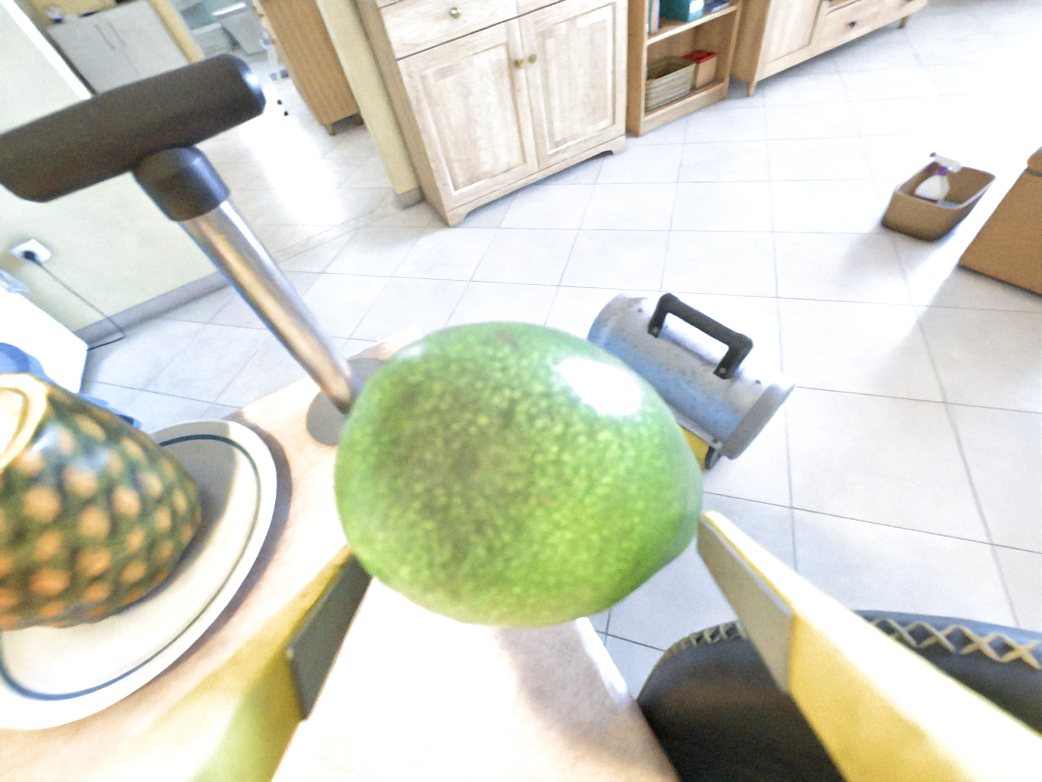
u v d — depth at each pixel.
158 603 0.277
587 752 0.205
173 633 0.261
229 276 0.244
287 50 2.876
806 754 0.176
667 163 2.260
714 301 1.608
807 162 2.055
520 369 0.070
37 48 1.490
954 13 2.801
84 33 3.519
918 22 2.809
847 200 1.835
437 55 1.724
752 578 0.075
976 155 1.875
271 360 1.823
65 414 0.225
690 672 0.179
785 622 0.066
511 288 1.850
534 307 1.752
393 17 1.586
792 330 1.467
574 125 2.186
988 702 0.118
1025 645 0.124
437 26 1.664
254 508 0.304
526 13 1.788
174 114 0.191
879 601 0.968
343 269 2.158
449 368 0.069
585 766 0.202
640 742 0.204
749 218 1.871
